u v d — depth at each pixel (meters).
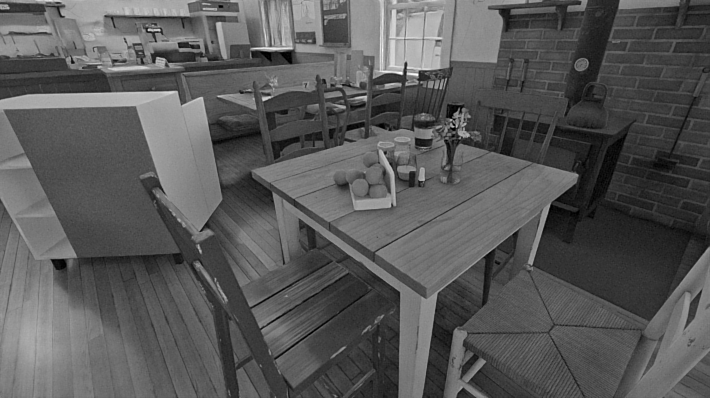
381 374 1.079
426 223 0.817
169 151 1.686
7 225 2.260
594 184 1.803
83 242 1.718
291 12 4.683
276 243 2.024
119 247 1.745
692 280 0.742
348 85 2.929
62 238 1.902
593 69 1.862
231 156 3.490
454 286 1.662
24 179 1.692
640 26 1.940
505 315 0.922
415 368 0.818
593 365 0.781
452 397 0.963
